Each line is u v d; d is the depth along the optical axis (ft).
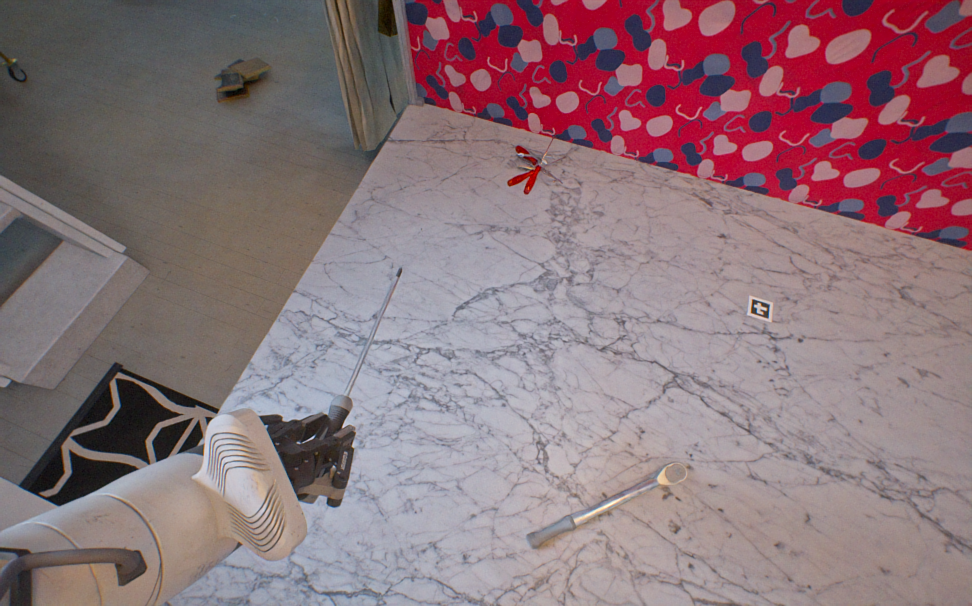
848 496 2.254
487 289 2.760
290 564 2.092
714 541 2.157
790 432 2.393
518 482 2.265
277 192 6.390
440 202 3.058
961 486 2.282
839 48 2.171
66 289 5.178
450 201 3.063
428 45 2.998
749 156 2.885
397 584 2.062
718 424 2.407
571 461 2.313
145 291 5.654
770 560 2.124
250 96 7.269
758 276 2.825
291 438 1.212
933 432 2.402
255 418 0.757
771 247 2.925
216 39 7.909
